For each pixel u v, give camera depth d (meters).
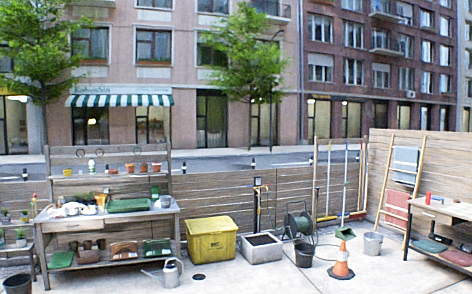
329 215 5.058
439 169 3.872
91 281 3.137
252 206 4.492
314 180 4.568
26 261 3.384
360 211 5.079
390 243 4.204
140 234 3.917
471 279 3.031
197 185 4.151
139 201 3.529
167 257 3.355
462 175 3.545
